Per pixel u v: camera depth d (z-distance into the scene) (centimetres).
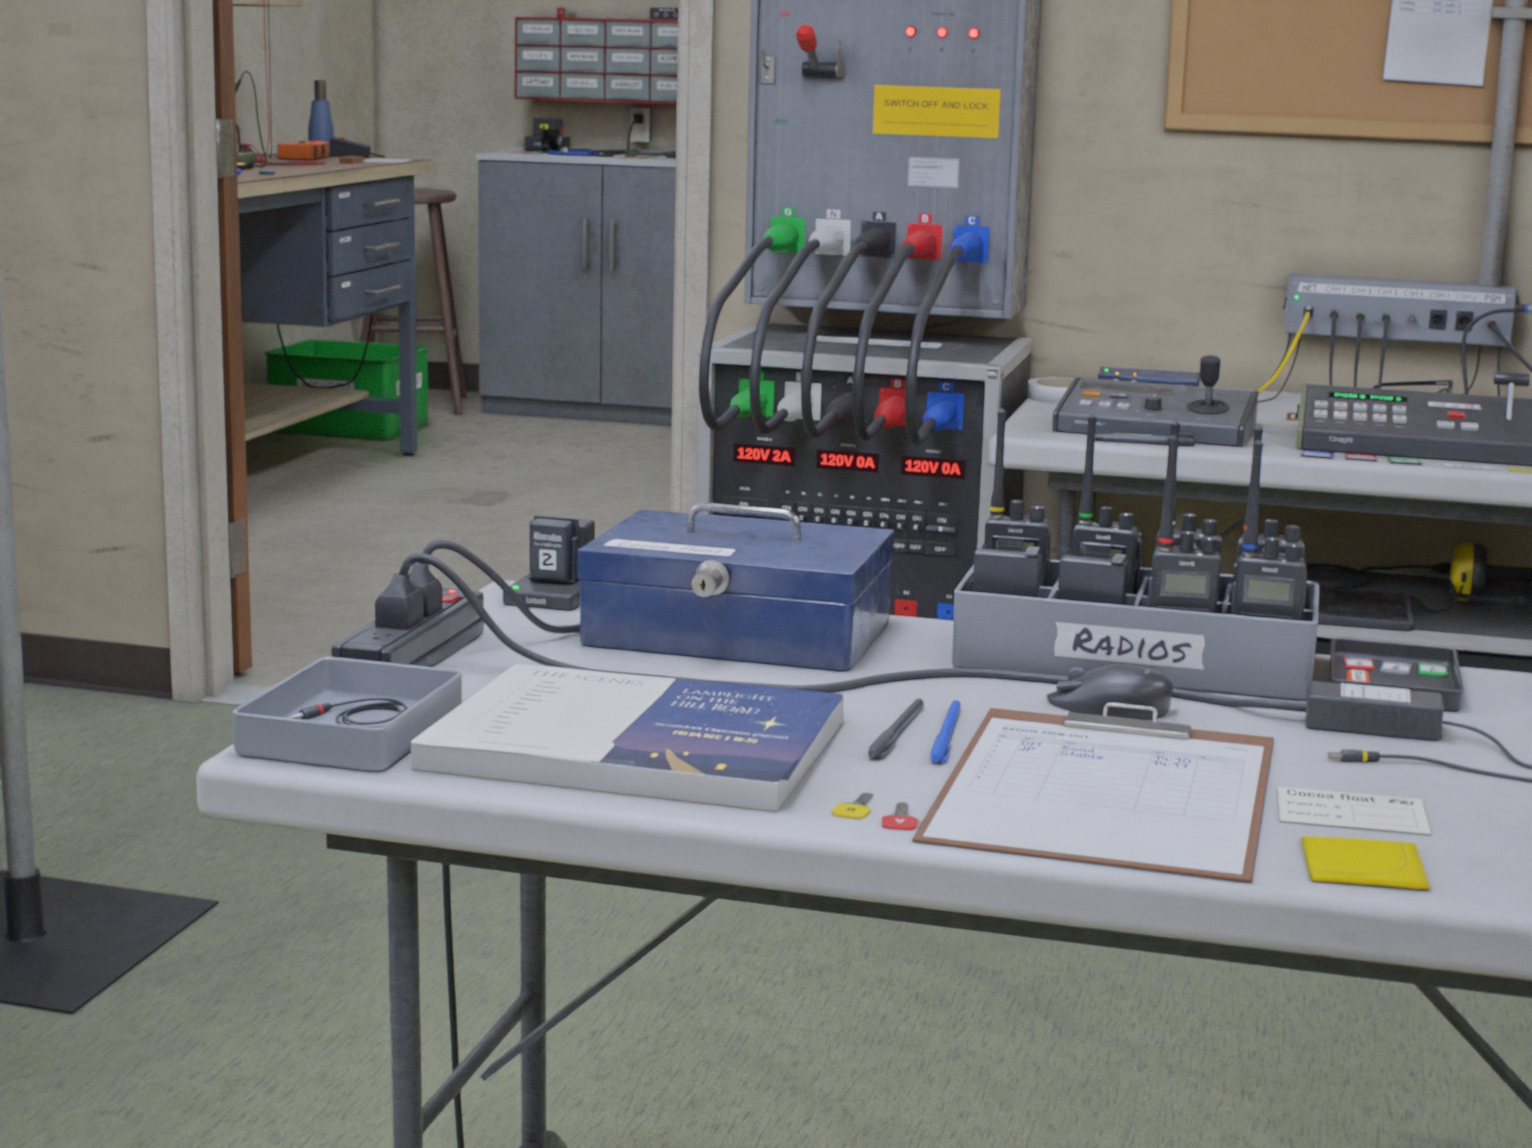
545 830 152.5
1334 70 334.9
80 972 293.0
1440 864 145.4
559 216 711.0
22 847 300.0
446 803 154.2
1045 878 143.8
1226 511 355.9
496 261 720.1
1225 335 349.5
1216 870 142.5
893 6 334.9
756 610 186.9
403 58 756.8
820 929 315.9
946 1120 260.5
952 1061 275.8
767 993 294.2
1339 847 146.9
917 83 336.7
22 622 420.6
